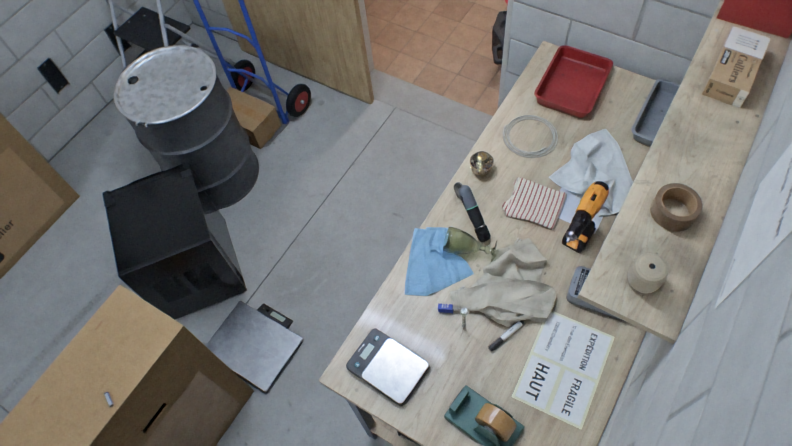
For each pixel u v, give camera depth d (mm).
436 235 2007
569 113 2224
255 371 2713
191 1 3780
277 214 3172
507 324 1823
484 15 3824
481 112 3422
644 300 1302
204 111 2679
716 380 821
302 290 2938
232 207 3215
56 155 3493
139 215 2583
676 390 1035
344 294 2912
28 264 3126
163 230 2535
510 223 2017
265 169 3327
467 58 3643
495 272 1902
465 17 3827
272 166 3334
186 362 2097
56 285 3050
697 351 1021
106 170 3407
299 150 3378
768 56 1631
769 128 1354
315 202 3193
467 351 1806
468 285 1914
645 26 2187
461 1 3906
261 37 3560
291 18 3243
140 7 3576
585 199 1804
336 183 3245
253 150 3402
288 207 3189
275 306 2905
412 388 1735
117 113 3625
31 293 3037
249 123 3289
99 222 3229
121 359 1934
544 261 1909
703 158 1477
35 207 3099
